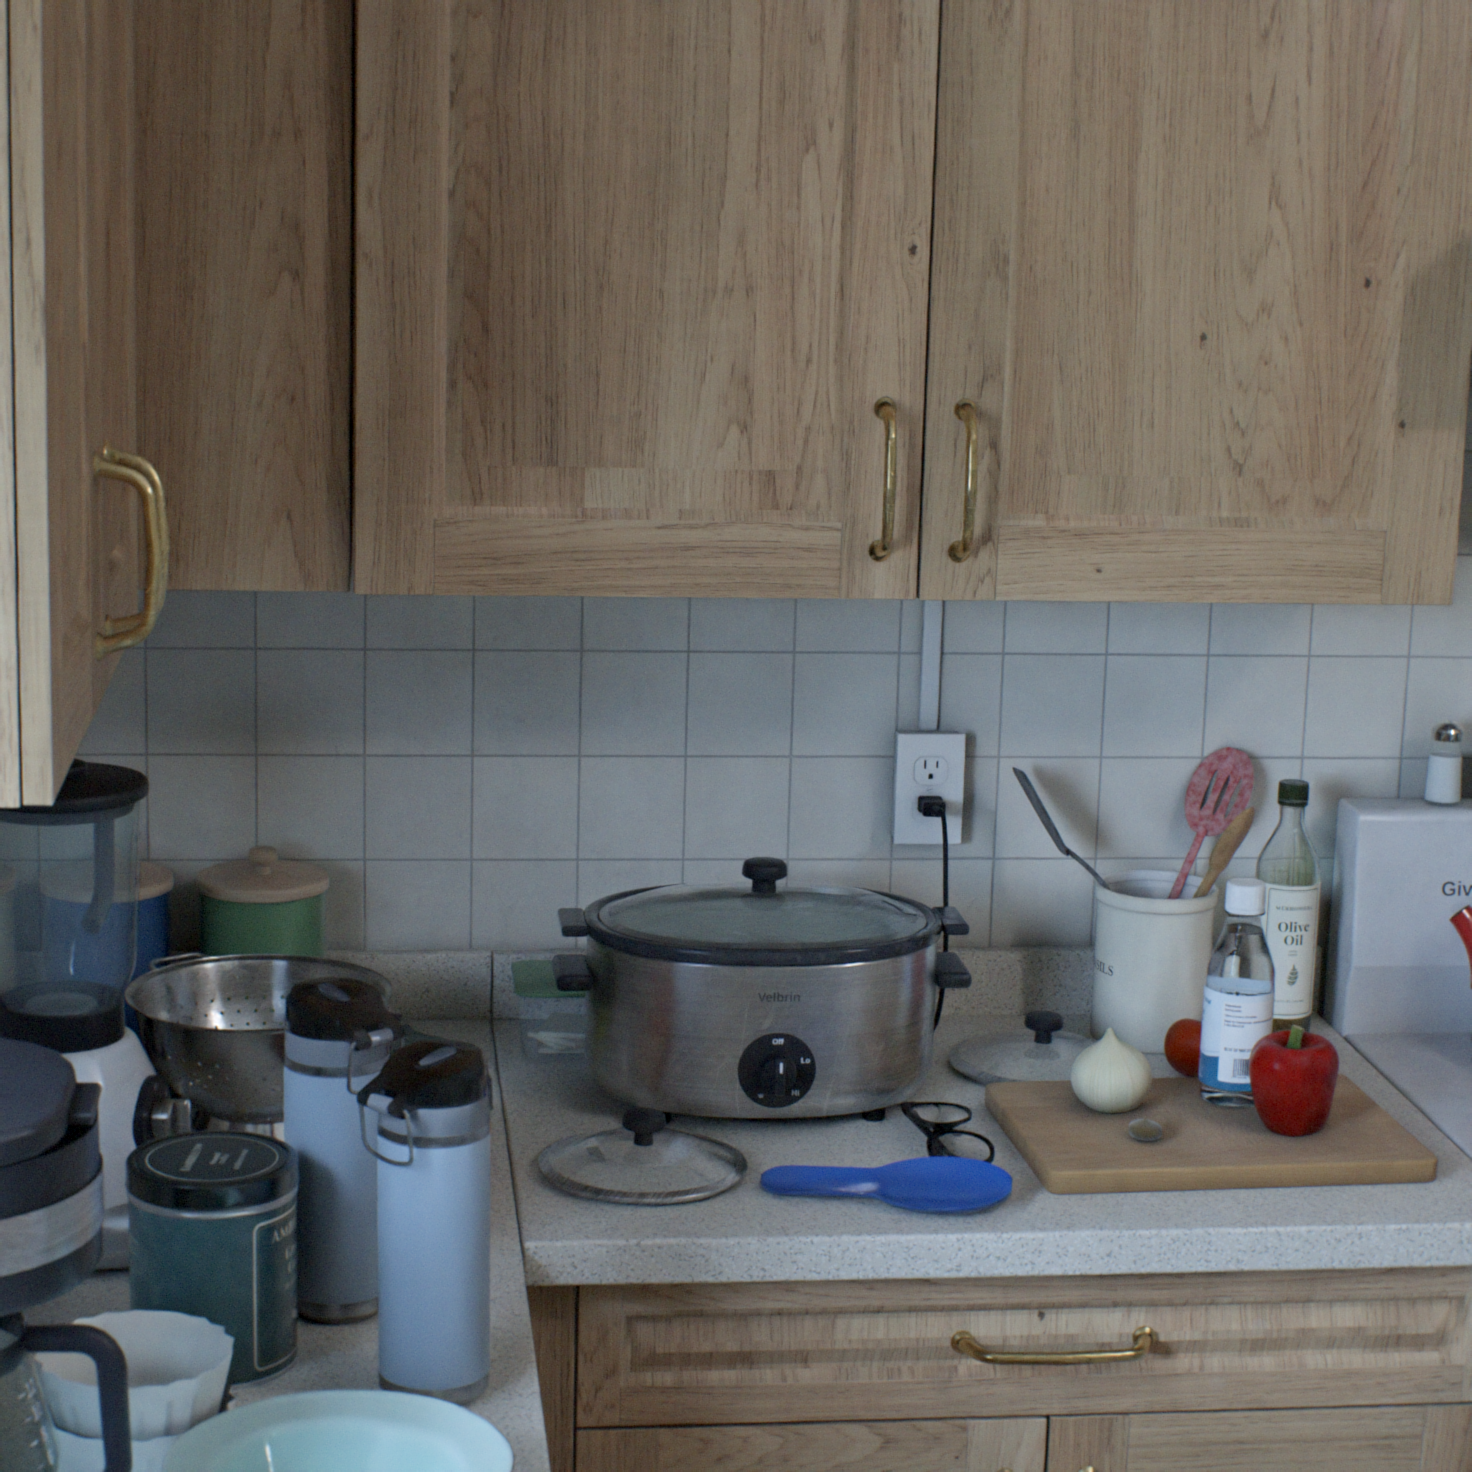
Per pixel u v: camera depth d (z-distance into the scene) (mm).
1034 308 2652
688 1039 2681
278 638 2943
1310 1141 2665
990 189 2620
